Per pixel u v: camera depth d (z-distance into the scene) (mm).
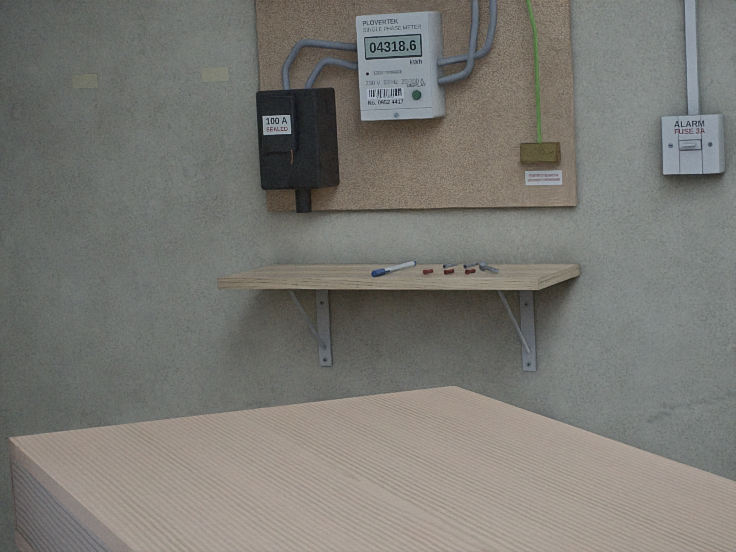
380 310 3084
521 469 1841
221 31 3147
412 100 2941
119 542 1650
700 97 2815
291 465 1916
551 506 1682
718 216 2825
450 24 2958
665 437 2903
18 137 3347
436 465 1880
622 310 2908
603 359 2930
